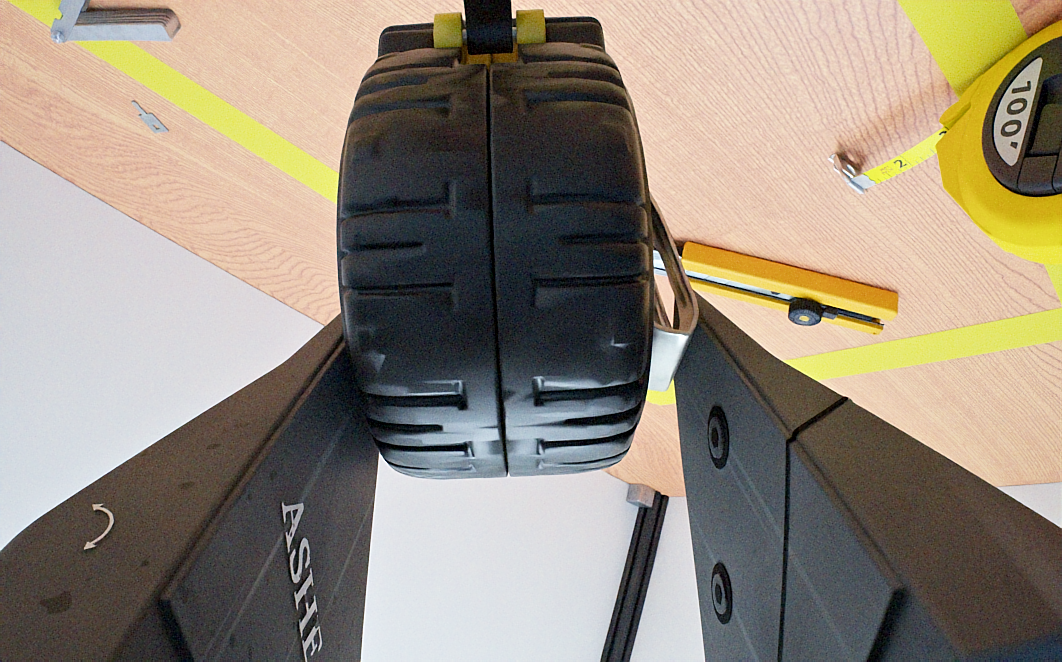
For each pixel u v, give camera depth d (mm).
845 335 454
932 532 50
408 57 90
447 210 77
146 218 621
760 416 73
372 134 79
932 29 231
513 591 831
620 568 945
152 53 383
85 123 483
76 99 453
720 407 87
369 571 724
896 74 257
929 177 301
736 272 402
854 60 259
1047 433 485
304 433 75
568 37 101
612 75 85
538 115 80
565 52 89
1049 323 363
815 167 323
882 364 473
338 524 86
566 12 285
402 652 727
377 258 77
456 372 80
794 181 338
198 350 654
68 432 562
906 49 244
